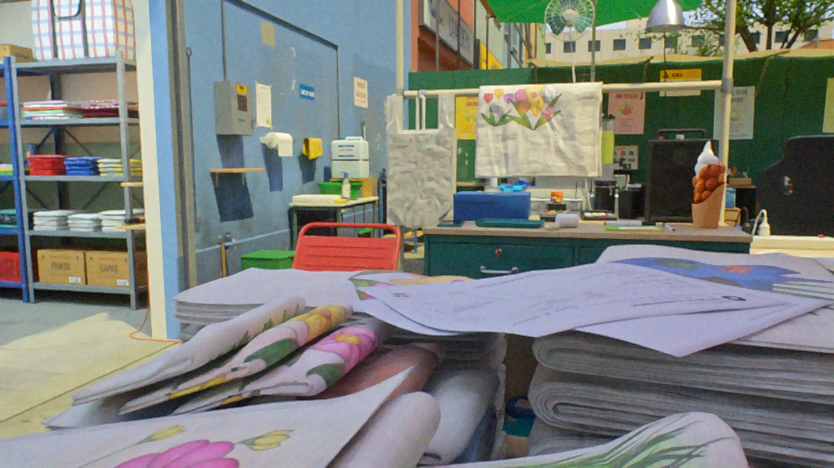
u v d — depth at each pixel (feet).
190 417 1.294
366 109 22.145
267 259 13.386
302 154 17.199
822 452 1.177
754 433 1.215
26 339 12.317
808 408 1.209
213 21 12.930
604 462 0.930
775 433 1.187
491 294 1.848
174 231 11.924
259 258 14.362
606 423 1.302
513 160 7.603
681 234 5.577
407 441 0.928
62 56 14.642
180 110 11.765
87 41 14.384
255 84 14.646
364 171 18.207
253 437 1.078
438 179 7.721
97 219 14.969
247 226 14.467
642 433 0.952
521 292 1.732
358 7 21.094
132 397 1.649
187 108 11.701
